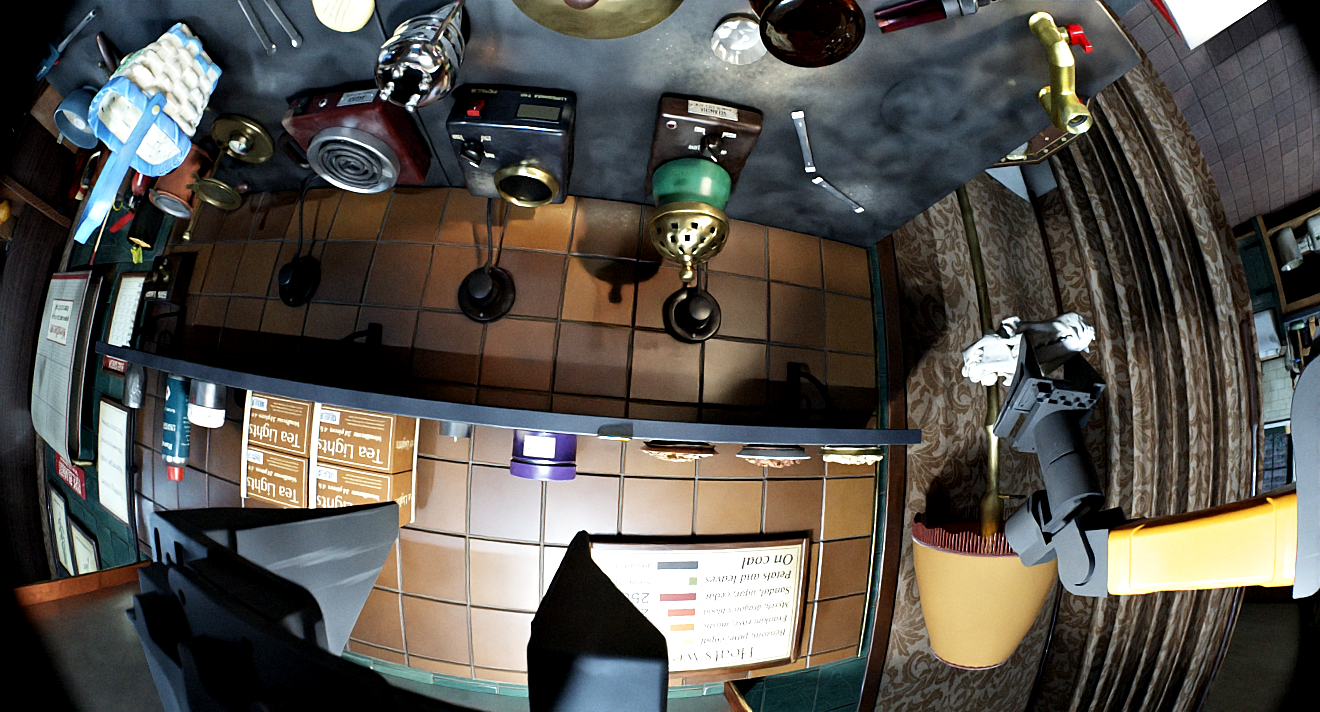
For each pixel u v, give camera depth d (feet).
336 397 1.082
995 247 2.665
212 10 0.398
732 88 1.195
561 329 1.769
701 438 1.332
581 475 1.675
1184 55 1.279
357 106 0.972
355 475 1.172
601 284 1.844
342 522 0.288
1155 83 1.289
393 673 1.319
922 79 1.002
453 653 1.382
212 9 0.395
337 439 1.169
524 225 1.810
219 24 0.468
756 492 1.825
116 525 0.807
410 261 1.662
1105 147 2.057
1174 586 0.360
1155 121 1.333
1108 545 0.603
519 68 1.096
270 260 1.467
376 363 1.549
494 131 1.139
